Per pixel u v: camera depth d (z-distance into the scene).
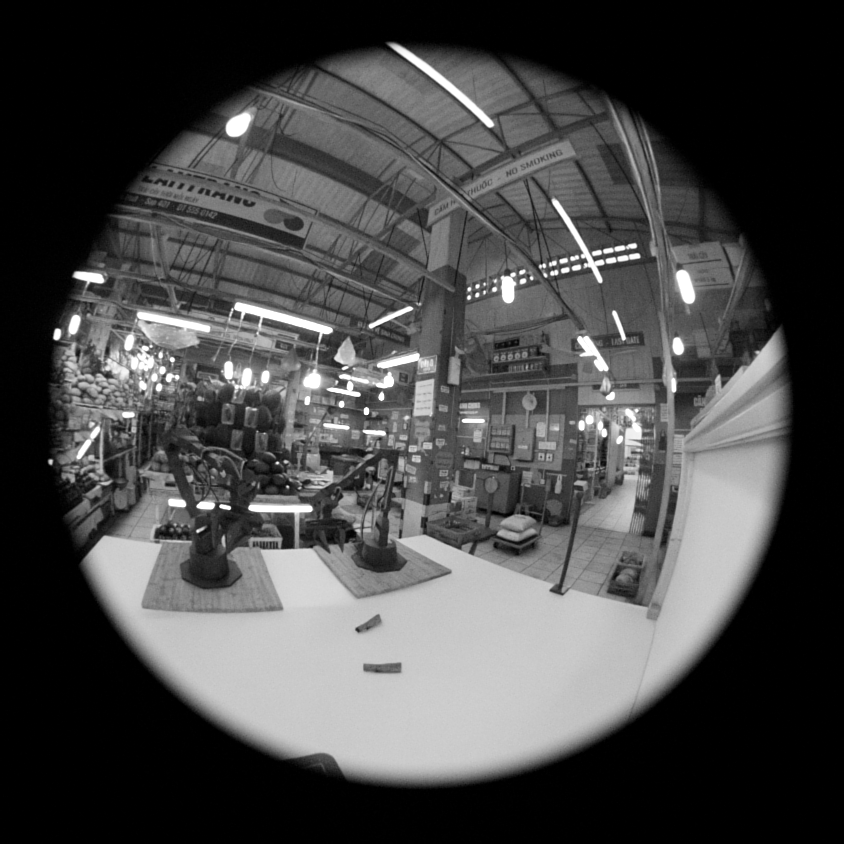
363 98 2.671
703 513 0.296
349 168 4.403
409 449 2.434
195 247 4.602
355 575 0.825
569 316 2.184
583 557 2.744
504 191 4.374
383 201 5.217
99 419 1.386
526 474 5.124
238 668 0.291
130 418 3.068
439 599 0.748
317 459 3.390
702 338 2.536
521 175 1.210
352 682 0.351
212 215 1.210
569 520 4.371
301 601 0.618
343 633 0.517
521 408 5.423
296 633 0.470
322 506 0.812
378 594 0.742
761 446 0.102
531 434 5.036
